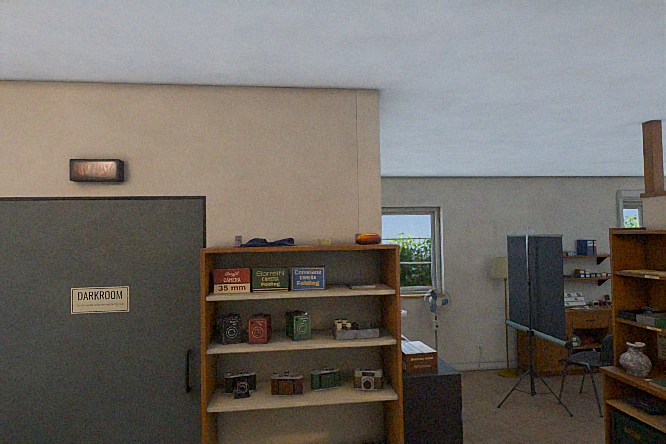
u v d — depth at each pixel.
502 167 4.990
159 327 2.039
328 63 1.861
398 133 3.193
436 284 5.781
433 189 5.684
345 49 1.723
